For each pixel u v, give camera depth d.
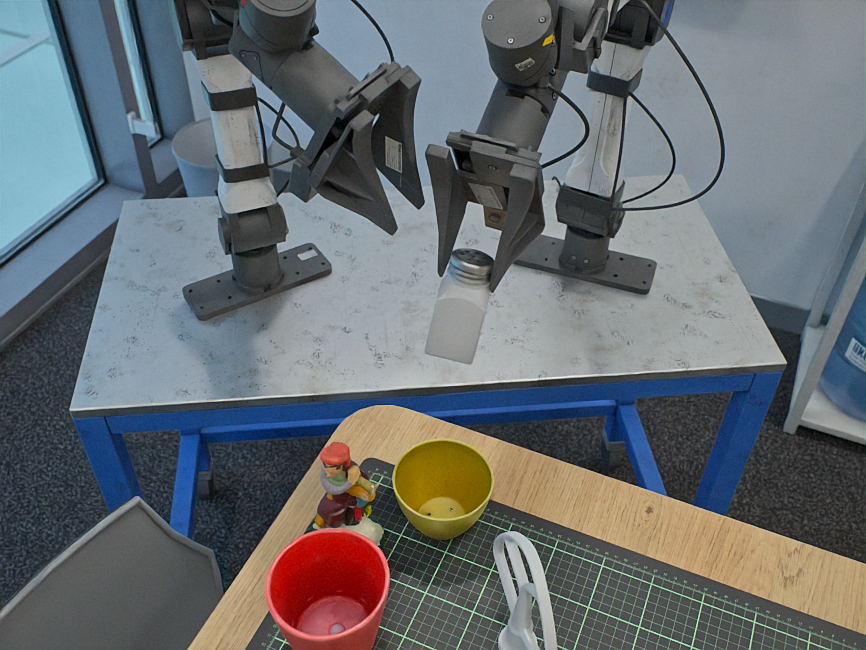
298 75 0.725
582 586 0.878
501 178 0.760
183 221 1.340
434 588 0.874
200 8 0.962
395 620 0.848
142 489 1.861
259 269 1.184
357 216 1.355
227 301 1.193
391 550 0.905
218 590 1.027
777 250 2.122
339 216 1.355
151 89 2.617
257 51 0.727
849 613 0.862
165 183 2.587
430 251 1.294
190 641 1.019
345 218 1.351
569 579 0.883
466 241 1.313
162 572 0.944
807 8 1.760
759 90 1.900
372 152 0.800
